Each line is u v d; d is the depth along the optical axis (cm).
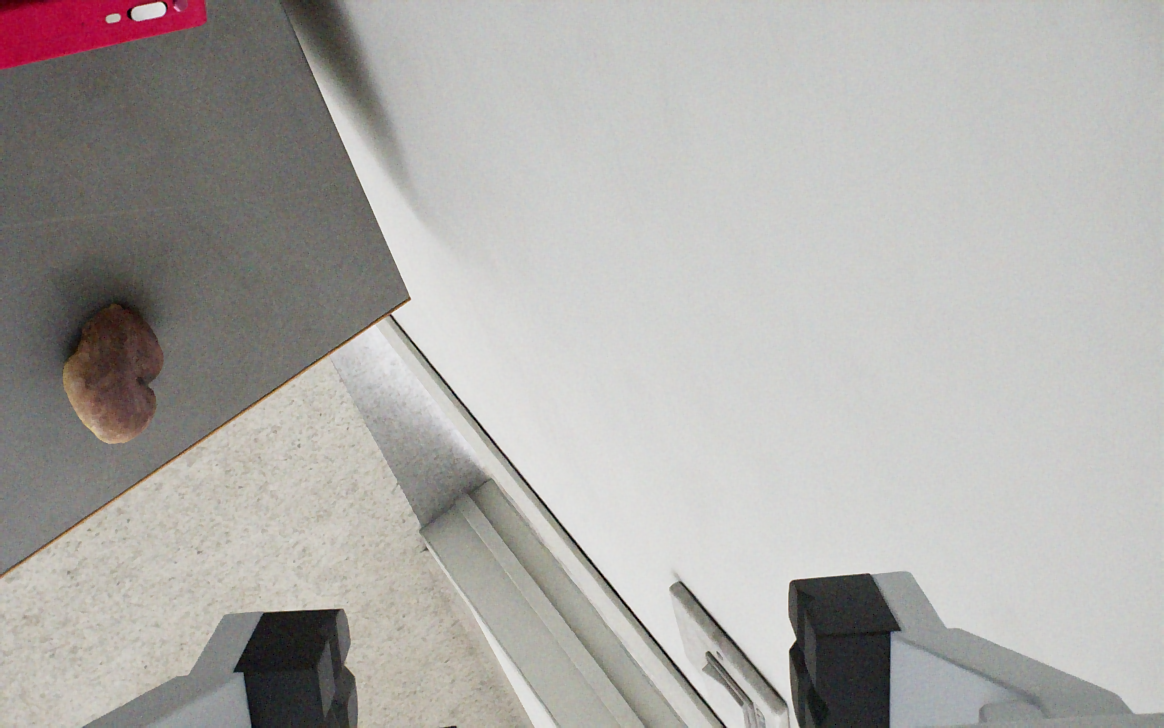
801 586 14.2
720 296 34.8
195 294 55.3
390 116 58.1
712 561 52.6
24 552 58.1
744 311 33.9
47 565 179.5
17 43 38.6
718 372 38.5
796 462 37.0
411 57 48.9
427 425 211.7
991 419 25.6
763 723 58.1
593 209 40.1
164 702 12.4
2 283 49.3
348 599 227.7
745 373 36.5
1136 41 16.6
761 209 29.4
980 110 20.3
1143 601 24.4
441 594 245.0
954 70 20.3
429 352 90.6
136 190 50.5
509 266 54.4
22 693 191.8
